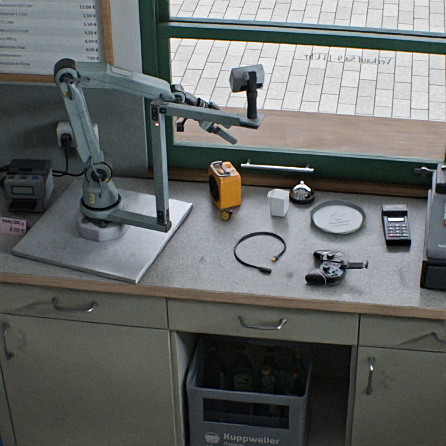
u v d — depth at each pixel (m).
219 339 4.030
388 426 3.696
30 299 3.631
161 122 3.358
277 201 3.740
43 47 3.763
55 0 3.659
